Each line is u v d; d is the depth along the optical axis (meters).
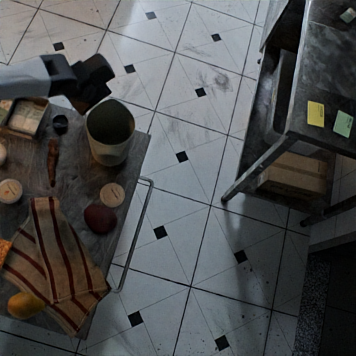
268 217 2.066
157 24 2.355
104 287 0.939
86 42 2.225
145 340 1.763
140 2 2.389
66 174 1.028
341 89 1.287
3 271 0.921
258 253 1.992
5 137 1.032
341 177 1.929
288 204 1.845
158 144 2.093
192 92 2.236
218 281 1.909
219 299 1.882
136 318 1.787
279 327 1.886
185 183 2.047
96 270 0.948
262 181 1.775
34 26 2.202
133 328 1.771
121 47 2.255
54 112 1.080
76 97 0.820
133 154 1.080
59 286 0.932
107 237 0.994
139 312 1.798
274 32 2.058
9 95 0.708
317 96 1.258
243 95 2.292
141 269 1.865
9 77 0.681
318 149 1.976
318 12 1.388
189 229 1.970
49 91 0.747
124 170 1.060
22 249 0.946
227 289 1.904
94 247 0.980
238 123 2.222
